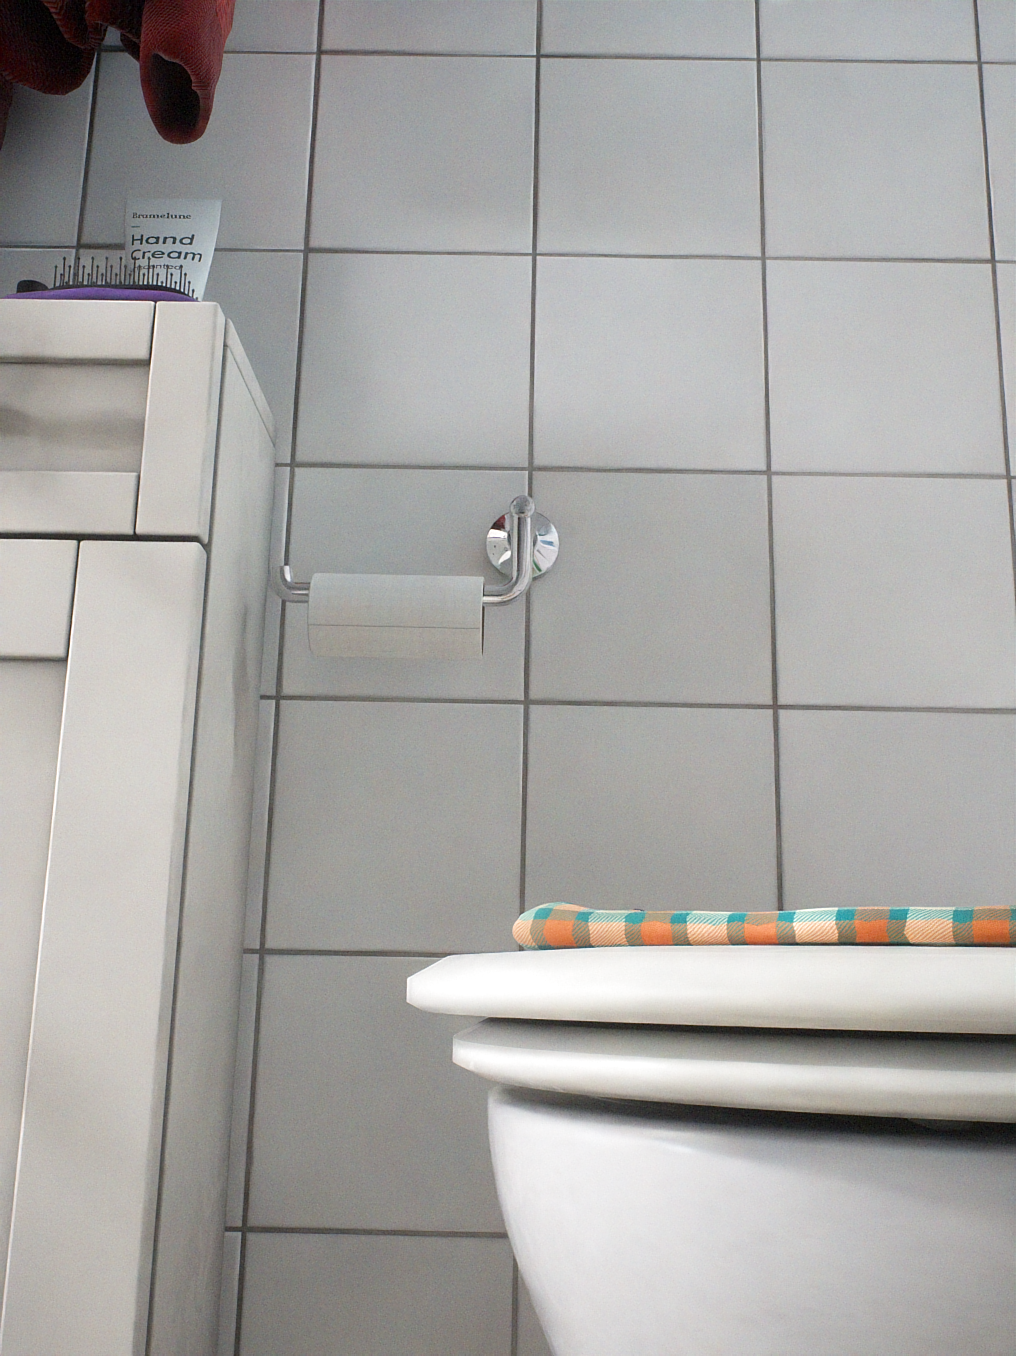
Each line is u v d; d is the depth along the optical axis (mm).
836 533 851
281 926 795
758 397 873
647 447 865
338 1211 758
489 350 881
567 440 866
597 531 852
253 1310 746
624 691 827
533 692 827
